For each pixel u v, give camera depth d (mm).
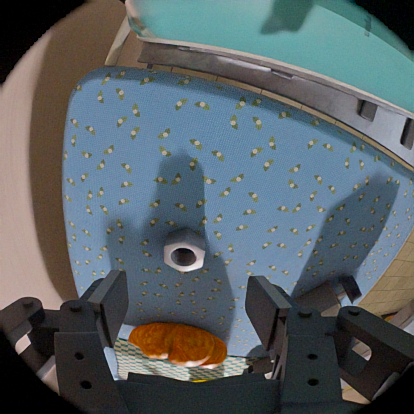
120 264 199
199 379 372
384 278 1652
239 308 238
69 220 174
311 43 75
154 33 90
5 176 226
